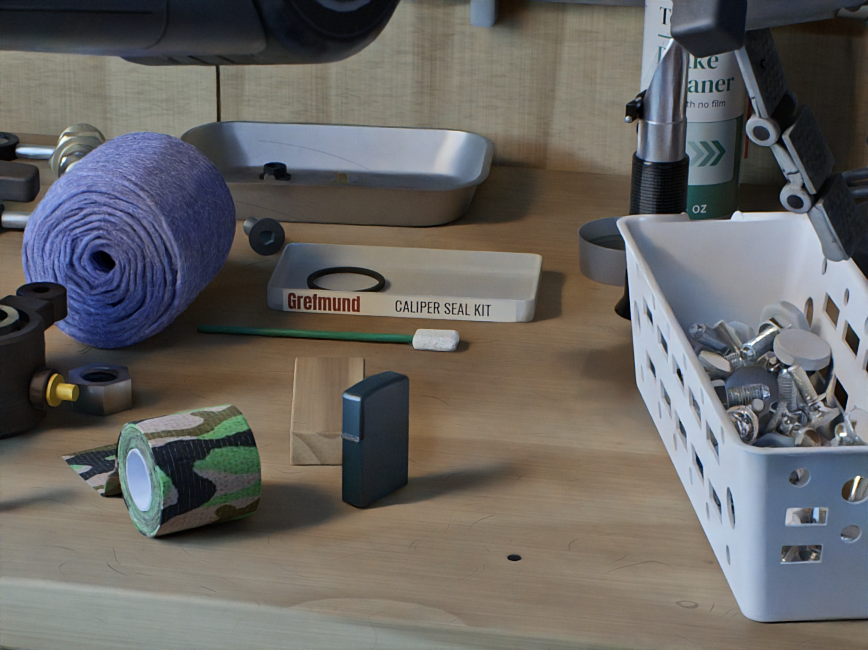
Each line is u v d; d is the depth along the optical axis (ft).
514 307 4.670
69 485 4.024
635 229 4.338
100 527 3.885
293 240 5.098
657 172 4.581
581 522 3.915
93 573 3.743
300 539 3.853
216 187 4.654
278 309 4.744
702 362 4.212
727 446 3.575
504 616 3.630
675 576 3.750
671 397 4.030
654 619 3.625
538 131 5.521
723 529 3.697
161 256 4.433
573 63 5.443
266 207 5.168
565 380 4.438
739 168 5.214
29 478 4.047
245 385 4.406
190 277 4.506
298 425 4.095
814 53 5.329
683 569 3.771
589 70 5.442
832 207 3.954
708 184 5.161
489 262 4.911
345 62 5.545
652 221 4.339
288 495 3.996
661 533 3.882
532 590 3.705
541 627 3.600
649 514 3.943
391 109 5.568
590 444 4.187
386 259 4.933
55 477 4.051
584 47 5.424
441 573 3.752
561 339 4.616
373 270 4.912
